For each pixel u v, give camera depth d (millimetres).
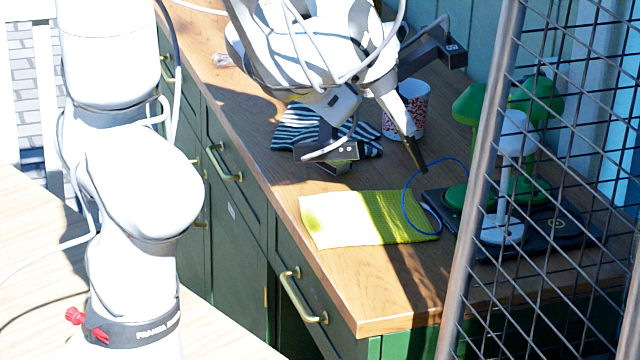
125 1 1239
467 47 2416
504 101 1340
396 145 2118
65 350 1479
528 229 1822
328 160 1890
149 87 1310
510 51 1303
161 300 1447
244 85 2340
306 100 1831
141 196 1288
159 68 1323
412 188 1973
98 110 1312
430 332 1672
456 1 2443
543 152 2110
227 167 2347
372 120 2210
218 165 2265
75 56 1269
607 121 1426
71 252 1844
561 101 1838
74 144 1370
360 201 1919
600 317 1778
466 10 2393
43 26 2952
